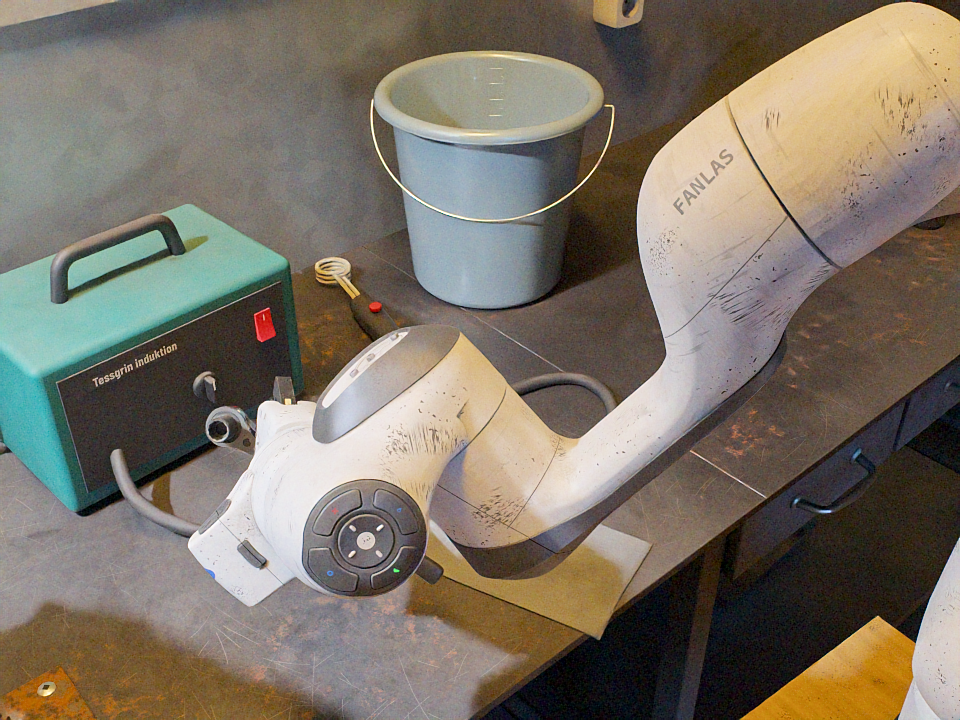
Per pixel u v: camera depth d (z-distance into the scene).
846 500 1.265
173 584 1.019
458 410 0.636
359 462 0.599
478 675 0.930
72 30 1.146
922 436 2.608
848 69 0.498
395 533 0.594
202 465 1.161
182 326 1.079
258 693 0.915
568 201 1.368
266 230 1.436
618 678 1.790
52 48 1.140
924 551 2.028
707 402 0.602
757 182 0.515
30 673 0.932
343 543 0.589
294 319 1.191
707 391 0.595
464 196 1.299
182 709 0.902
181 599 1.003
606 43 1.724
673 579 1.258
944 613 0.660
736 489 1.126
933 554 2.021
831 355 1.327
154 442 1.114
